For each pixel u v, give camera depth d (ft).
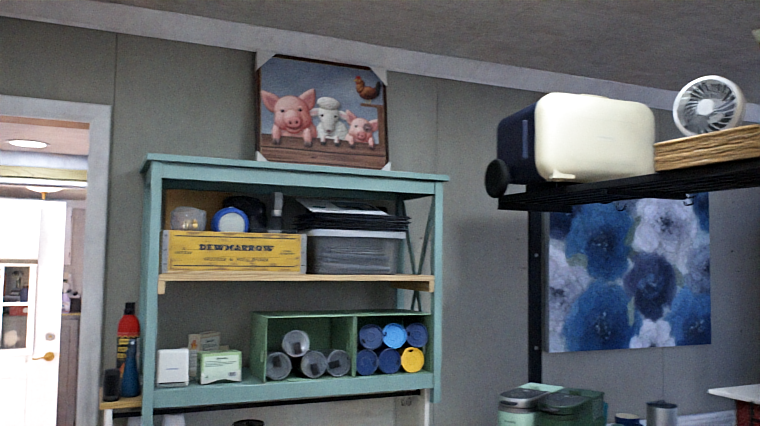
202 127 7.544
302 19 7.429
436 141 8.767
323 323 7.580
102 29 7.151
